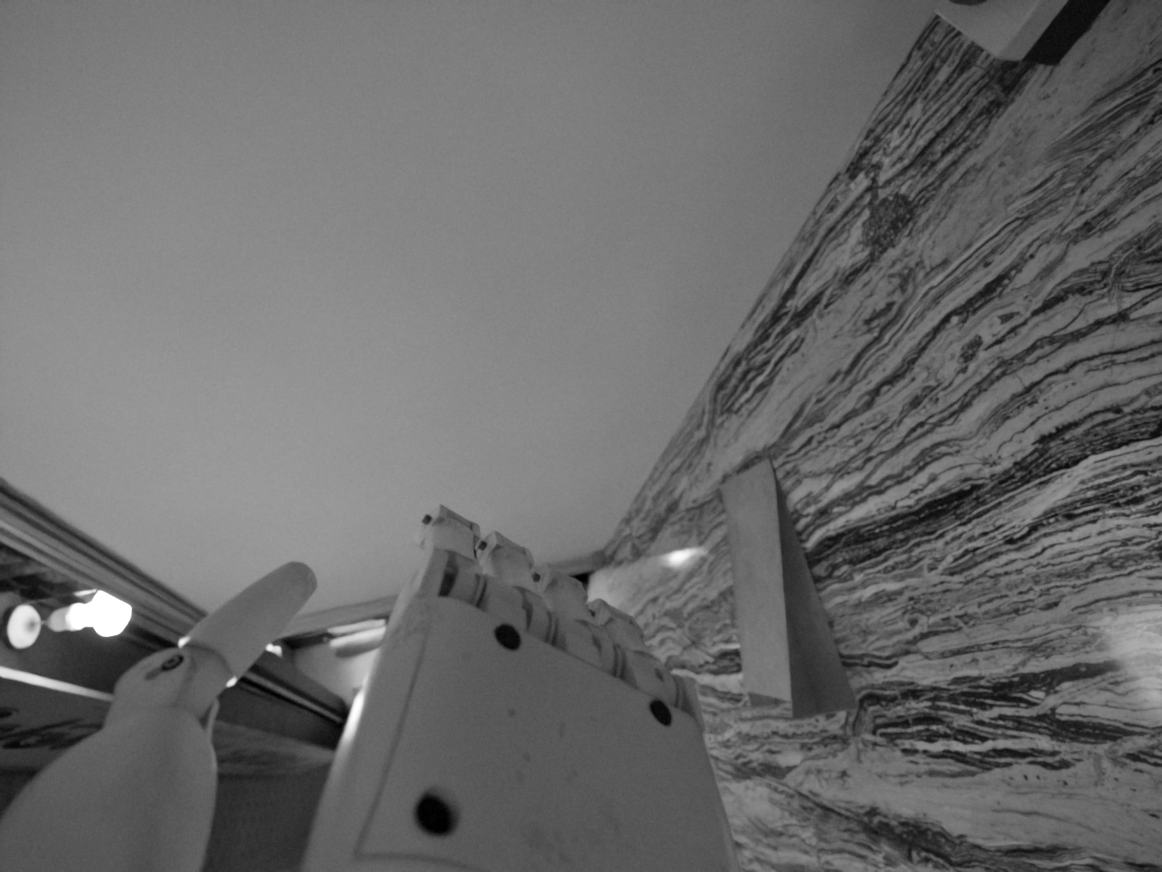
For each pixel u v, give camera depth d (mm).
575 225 472
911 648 486
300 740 2754
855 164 479
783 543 632
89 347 445
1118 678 338
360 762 75
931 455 443
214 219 383
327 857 67
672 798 96
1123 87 301
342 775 76
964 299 401
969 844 455
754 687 638
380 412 624
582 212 462
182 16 287
